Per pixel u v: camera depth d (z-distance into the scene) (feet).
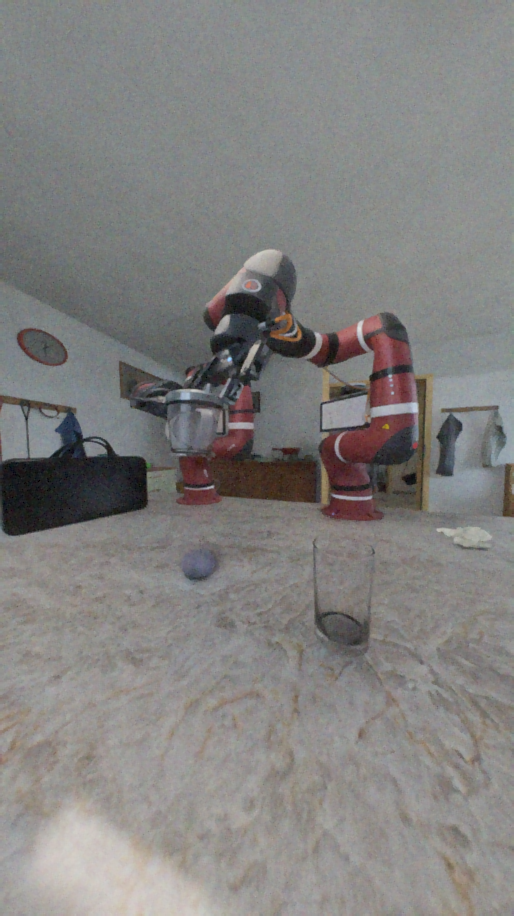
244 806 0.486
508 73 2.319
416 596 1.185
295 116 2.610
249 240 4.140
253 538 1.986
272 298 0.982
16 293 5.336
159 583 1.312
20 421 5.434
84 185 3.275
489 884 0.398
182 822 0.466
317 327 7.057
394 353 1.834
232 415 3.107
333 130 2.725
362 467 2.637
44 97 2.462
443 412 7.986
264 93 2.441
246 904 0.381
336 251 4.376
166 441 10.288
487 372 7.574
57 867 0.416
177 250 4.338
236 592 1.225
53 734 0.612
